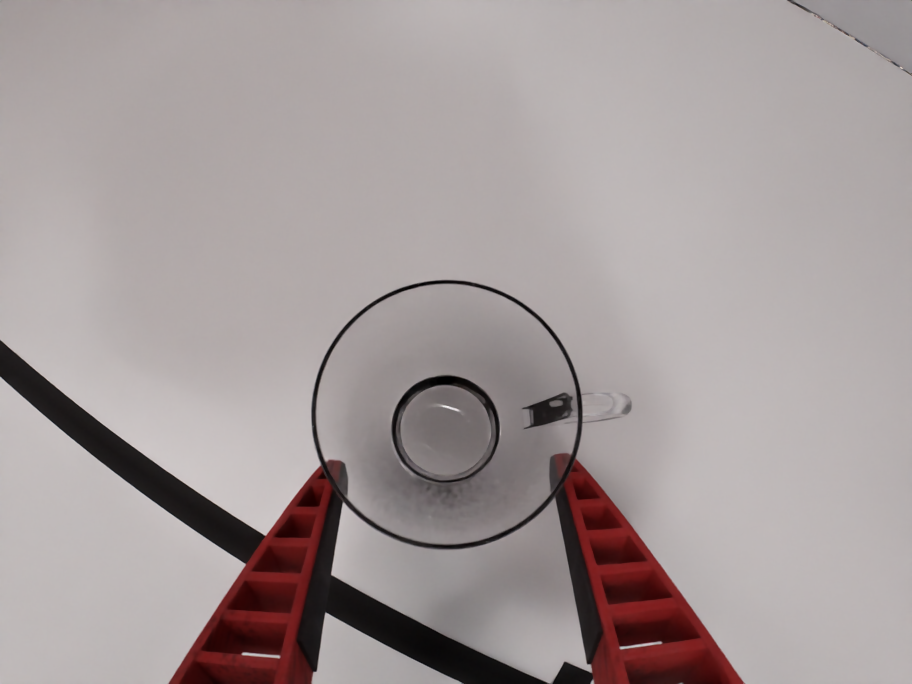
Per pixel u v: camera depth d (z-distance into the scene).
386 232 0.196
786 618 0.163
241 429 0.175
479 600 0.164
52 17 0.225
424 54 0.219
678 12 0.236
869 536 0.172
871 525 0.173
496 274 0.193
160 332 0.182
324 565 0.111
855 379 0.188
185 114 0.208
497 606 0.163
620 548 0.114
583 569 0.104
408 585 0.164
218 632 0.090
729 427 0.181
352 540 0.167
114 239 0.191
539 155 0.207
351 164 0.203
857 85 0.232
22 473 0.166
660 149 0.211
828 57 0.236
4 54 0.218
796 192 0.210
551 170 0.206
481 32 0.224
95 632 0.153
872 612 0.164
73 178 0.198
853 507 0.175
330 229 0.195
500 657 0.159
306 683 0.091
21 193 0.196
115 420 0.173
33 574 0.156
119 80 0.213
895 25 0.223
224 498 0.169
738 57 0.230
